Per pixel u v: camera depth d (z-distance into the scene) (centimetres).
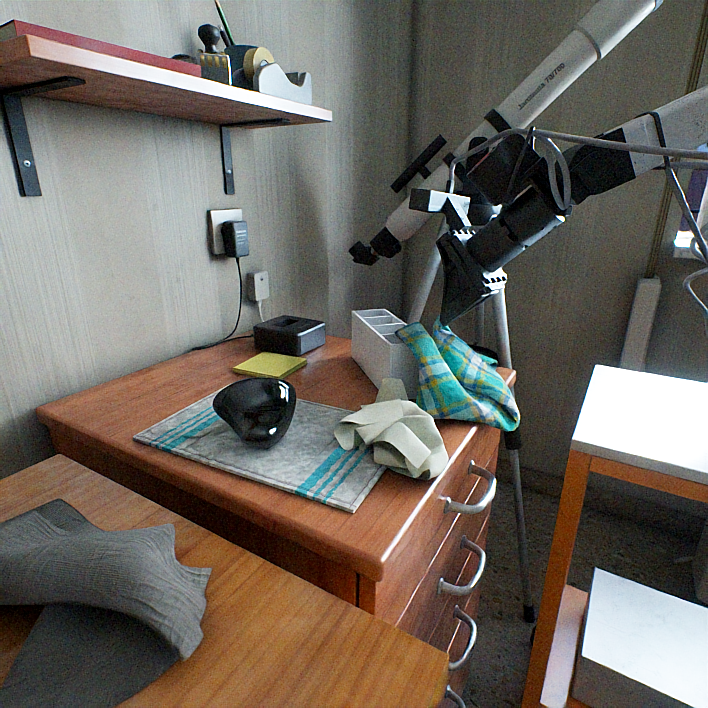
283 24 94.1
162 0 71.3
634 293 130.7
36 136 60.0
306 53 101.6
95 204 68.0
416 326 63.6
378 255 117.1
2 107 56.3
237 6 83.5
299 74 77.2
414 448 47.9
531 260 143.0
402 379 64.5
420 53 141.9
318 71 106.2
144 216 75.1
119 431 57.6
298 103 73.0
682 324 127.5
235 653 32.1
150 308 79.1
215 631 33.7
